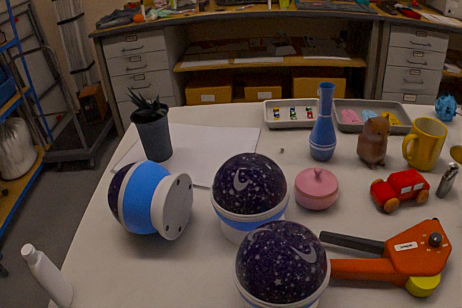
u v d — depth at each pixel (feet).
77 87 7.678
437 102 2.743
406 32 5.542
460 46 7.608
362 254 1.743
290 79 7.189
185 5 6.198
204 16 5.257
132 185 1.606
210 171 2.278
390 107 2.869
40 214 5.600
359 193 2.095
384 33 5.561
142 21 5.391
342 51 6.714
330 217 1.951
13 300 4.101
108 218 1.974
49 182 6.339
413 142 2.177
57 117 7.591
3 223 4.879
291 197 2.084
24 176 5.920
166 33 5.713
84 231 1.890
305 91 6.775
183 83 7.207
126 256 1.755
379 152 2.197
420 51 5.789
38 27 6.567
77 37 6.693
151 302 1.543
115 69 5.987
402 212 1.959
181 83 7.032
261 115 2.833
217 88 6.768
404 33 5.560
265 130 2.654
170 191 1.629
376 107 2.876
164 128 2.222
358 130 2.599
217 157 2.392
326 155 2.293
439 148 2.102
